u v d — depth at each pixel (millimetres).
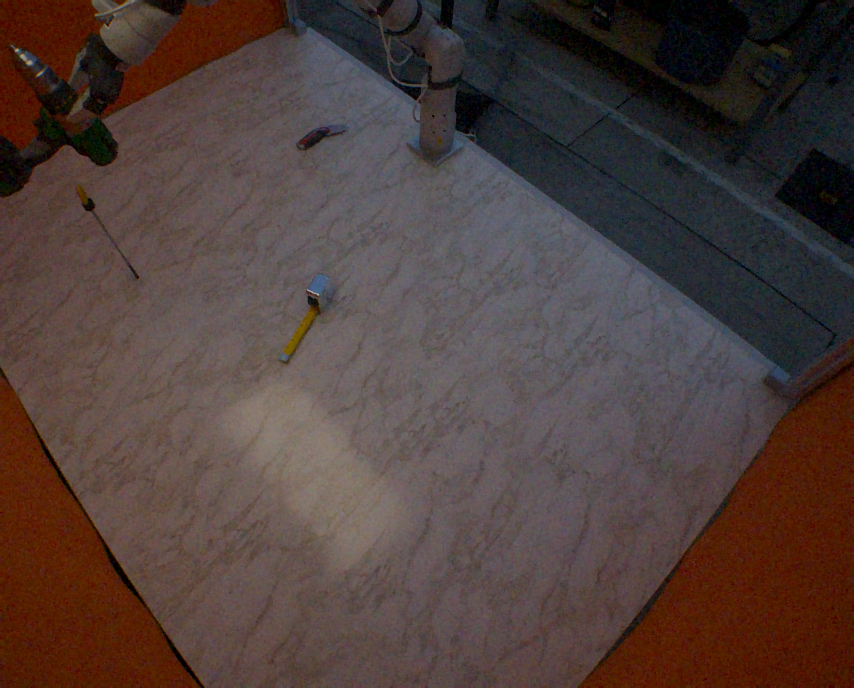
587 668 936
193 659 922
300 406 1162
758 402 1200
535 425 1158
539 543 1041
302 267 1342
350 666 929
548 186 2473
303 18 3061
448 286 1329
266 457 1106
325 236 1392
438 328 1269
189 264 1335
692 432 1162
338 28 3021
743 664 557
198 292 1296
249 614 964
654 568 1024
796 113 2827
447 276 1343
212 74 1698
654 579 1014
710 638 672
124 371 1189
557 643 957
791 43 3158
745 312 2170
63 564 795
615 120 2712
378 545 1030
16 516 761
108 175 1475
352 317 1276
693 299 2192
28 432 1071
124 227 1386
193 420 1140
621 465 1122
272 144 1548
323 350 1230
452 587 999
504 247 1393
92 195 1438
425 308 1295
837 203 2458
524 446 1135
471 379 1206
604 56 2979
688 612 814
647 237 2344
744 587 708
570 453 1131
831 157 2664
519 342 1257
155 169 1489
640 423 1168
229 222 1404
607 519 1067
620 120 2714
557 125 2677
